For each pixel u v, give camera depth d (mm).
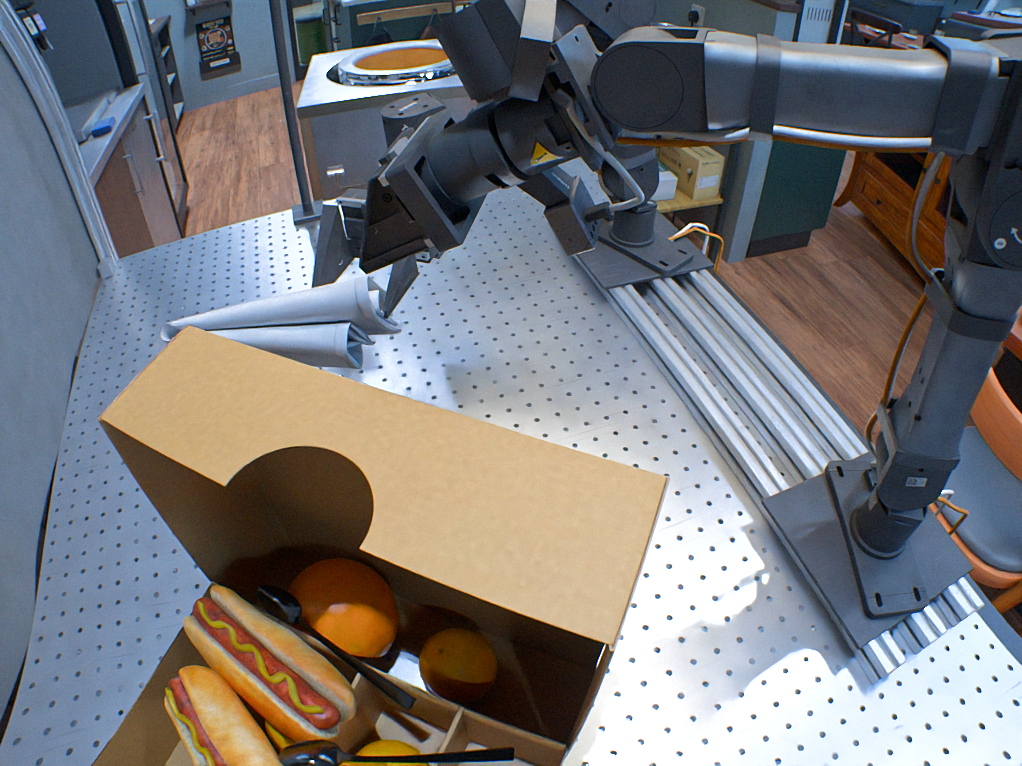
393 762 353
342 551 535
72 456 663
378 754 395
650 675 503
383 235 461
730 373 733
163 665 407
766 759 436
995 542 1049
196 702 335
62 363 743
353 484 432
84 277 884
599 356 794
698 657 513
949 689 460
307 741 337
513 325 837
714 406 698
